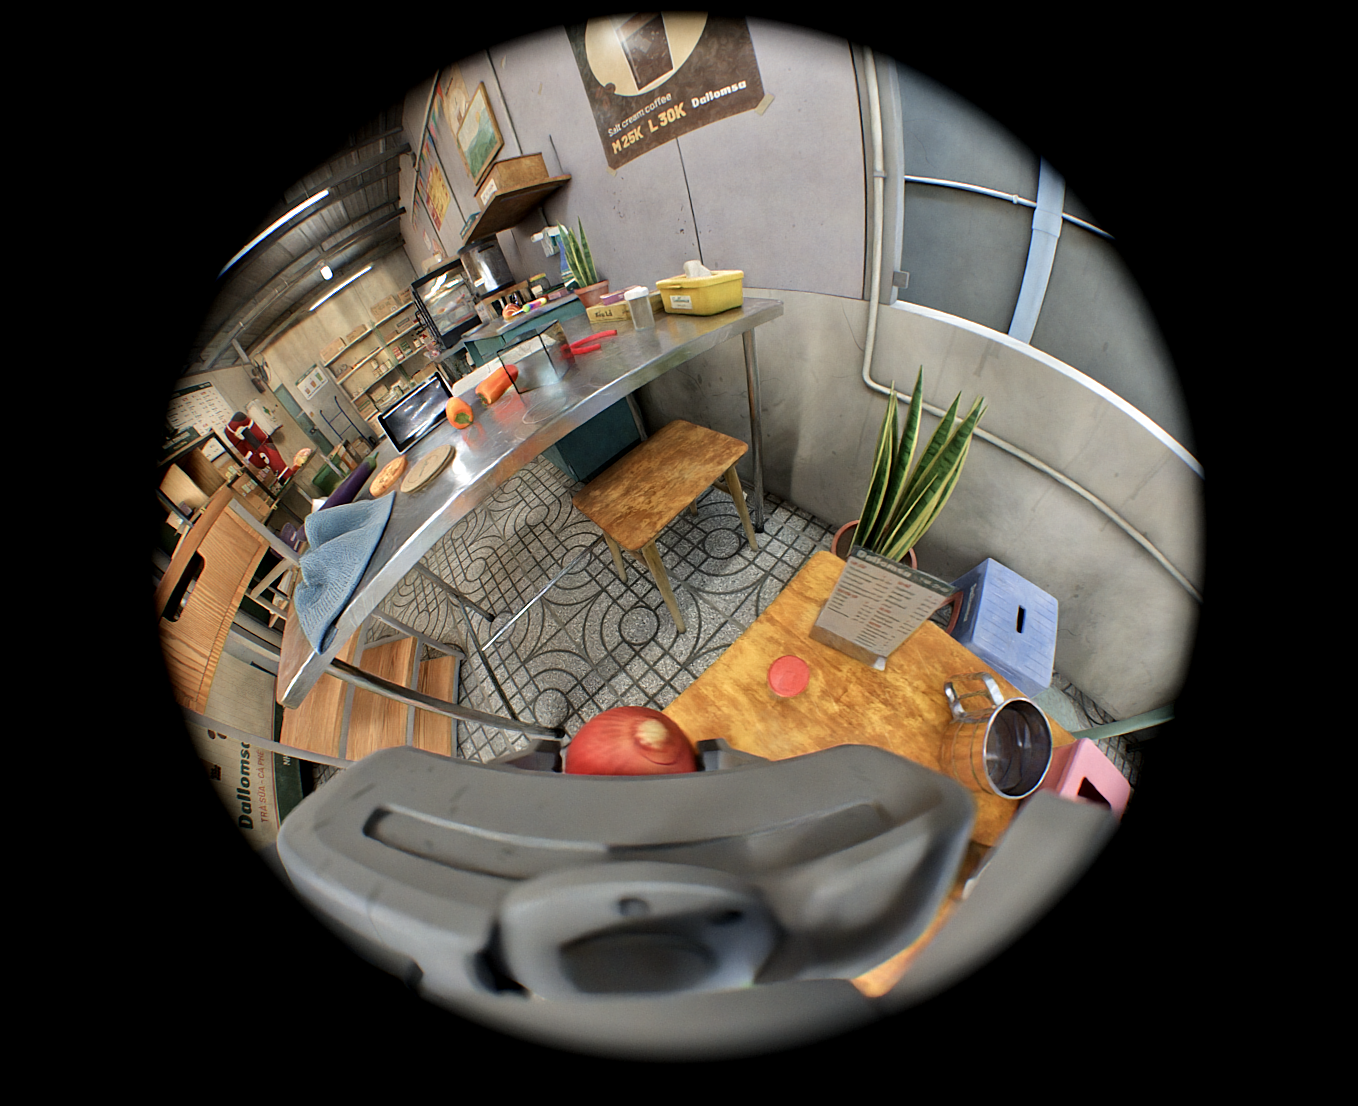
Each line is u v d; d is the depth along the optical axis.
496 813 0.055
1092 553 0.302
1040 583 0.456
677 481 0.661
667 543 1.110
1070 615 0.396
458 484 0.275
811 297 0.521
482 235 0.791
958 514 0.589
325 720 0.383
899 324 0.429
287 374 1.996
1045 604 0.381
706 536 1.094
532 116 0.359
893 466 0.553
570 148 0.456
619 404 1.279
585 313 0.766
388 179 0.879
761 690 0.321
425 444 0.400
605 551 1.145
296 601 0.194
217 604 0.173
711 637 0.870
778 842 0.054
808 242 0.423
